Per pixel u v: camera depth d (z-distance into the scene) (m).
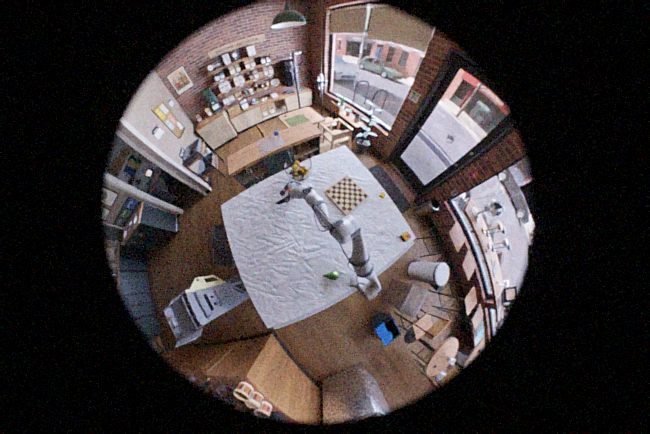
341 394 0.515
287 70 1.743
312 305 0.748
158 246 1.459
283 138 1.255
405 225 0.946
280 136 1.270
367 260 0.464
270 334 1.138
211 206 1.947
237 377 0.366
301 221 0.974
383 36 0.586
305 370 0.964
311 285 0.804
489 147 0.469
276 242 0.916
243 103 2.078
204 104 1.628
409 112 1.171
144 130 0.506
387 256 0.863
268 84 2.007
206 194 2.016
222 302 0.832
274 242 0.916
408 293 1.035
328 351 1.121
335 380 0.780
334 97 2.347
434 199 1.457
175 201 2.020
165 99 0.770
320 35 1.113
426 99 0.848
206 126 1.820
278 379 0.568
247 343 0.972
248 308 1.358
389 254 0.867
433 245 1.589
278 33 1.004
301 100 2.688
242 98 2.098
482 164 0.619
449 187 1.170
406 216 1.841
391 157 2.075
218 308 0.756
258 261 0.861
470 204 0.842
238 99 1.935
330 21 0.747
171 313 0.473
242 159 1.164
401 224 0.951
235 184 2.101
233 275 1.532
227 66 1.216
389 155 2.002
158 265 1.417
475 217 0.762
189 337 0.386
